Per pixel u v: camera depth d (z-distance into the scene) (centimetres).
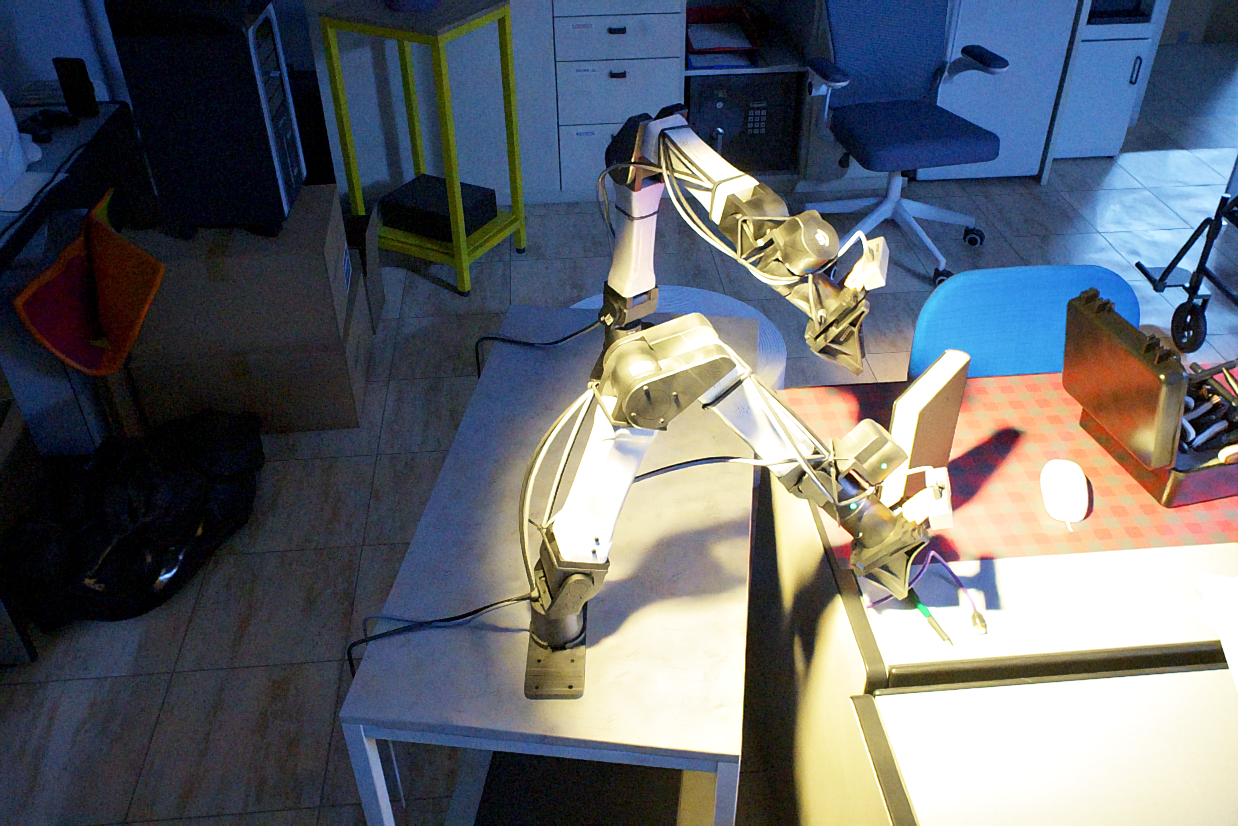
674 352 114.6
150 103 251.6
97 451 247.3
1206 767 120.3
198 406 287.7
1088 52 417.4
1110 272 192.8
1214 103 498.9
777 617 185.2
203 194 265.6
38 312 248.5
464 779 180.0
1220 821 114.8
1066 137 437.8
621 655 130.1
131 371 279.3
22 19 357.7
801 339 333.5
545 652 129.2
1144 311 345.8
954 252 379.9
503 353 185.4
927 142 334.5
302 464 284.6
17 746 212.3
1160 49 564.6
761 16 420.3
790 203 413.9
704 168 145.5
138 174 309.6
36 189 249.5
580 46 376.3
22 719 217.6
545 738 120.9
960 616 139.2
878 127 346.9
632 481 118.5
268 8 263.0
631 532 148.0
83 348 260.7
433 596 138.3
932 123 349.0
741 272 369.1
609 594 138.4
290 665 228.6
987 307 193.6
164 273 267.2
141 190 312.5
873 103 369.1
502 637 132.5
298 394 288.8
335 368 285.5
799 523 163.9
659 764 121.4
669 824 161.7
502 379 178.9
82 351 259.7
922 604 139.5
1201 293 314.5
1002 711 126.8
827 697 152.5
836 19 352.0
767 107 403.0
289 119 278.7
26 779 206.1
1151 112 490.1
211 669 227.9
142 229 280.2
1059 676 131.1
